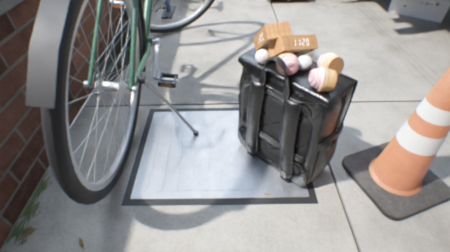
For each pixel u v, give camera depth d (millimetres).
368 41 1732
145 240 825
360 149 1072
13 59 874
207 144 1104
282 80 754
